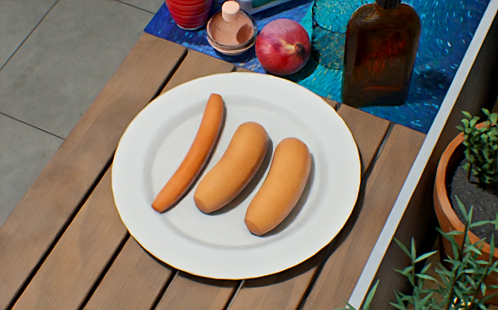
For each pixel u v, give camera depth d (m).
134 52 1.106
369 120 1.037
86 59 2.055
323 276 0.927
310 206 0.964
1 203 1.843
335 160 0.986
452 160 0.696
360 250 0.942
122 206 0.961
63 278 0.934
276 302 0.912
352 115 1.041
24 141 1.930
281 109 1.033
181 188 0.966
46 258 0.949
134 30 2.101
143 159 0.996
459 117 0.752
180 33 1.343
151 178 0.990
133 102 1.062
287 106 1.031
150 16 2.124
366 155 1.009
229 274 0.912
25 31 2.109
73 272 0.938
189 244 0.933
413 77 1.284
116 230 0.965
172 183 0.965
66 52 2.068
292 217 0.958
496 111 0.850
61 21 2.123
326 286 0.920
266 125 1.027
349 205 0.953
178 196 0.966
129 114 1.052
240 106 1.042
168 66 1.091
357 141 1.021
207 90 1.047
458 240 0.659
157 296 0.921
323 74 1.292
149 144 1.007
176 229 0.950
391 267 0.677
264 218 0.928
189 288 0.923
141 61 1.097
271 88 1.045
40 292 0.926
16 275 0.938
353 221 0.962
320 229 0.938
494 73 0.856
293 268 0.933
